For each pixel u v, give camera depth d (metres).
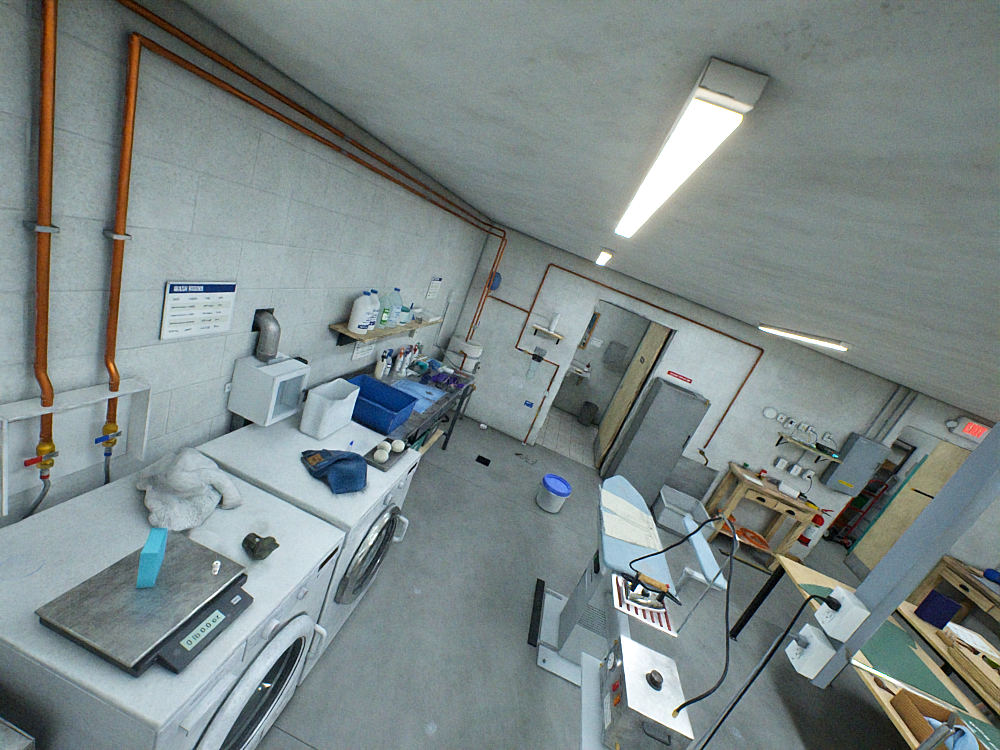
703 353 4.451
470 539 3.096
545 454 5.033
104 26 0.914
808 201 0.704
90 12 0.884
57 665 0.852
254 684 1.124
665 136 0.678
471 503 3.523
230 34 1.156
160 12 0.998
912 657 2.409
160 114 1.088
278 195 1.573
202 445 1.606
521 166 1.322
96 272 1.099
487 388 5.055
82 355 1.151
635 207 1.050
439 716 1.897
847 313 1.557
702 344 4.432
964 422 4.065
